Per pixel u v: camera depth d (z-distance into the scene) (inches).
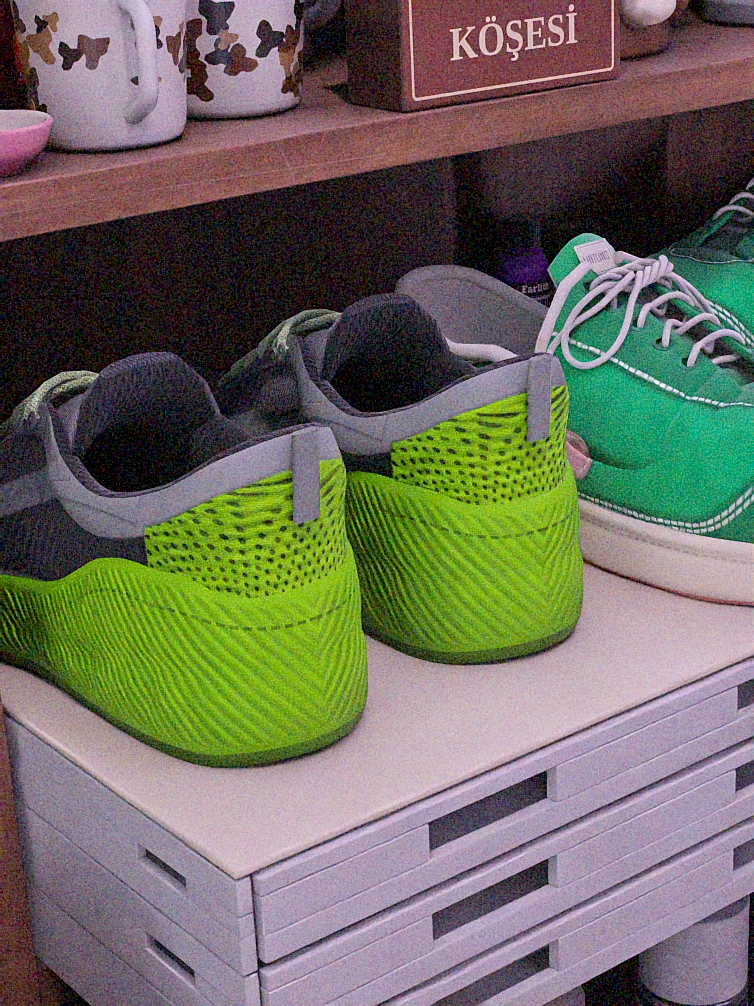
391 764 26.34
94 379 29.49
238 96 30.21
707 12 39.55
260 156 28.56
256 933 24.55
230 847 24.45
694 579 30.98
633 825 28.50
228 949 24.61
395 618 29.44
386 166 30.08
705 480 30.54
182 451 29.54
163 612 25.89
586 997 39.12
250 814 25.22
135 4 26.62
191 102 30.40
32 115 27.43
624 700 27.85
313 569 25.84
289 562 25.57
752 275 39.75
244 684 25.80
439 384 31.65
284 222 40.60
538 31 31.40
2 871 28.89
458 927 27.33
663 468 30.99
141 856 26.24
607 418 31.82
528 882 28.37
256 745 26.10
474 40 30.67
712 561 30.73
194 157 27.85
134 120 27.68
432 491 28.43
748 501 30.26
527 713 27.60
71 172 26.74
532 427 27.92
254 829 24.85
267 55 30.13
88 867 27.62
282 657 25.77
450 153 30.82
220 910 24.50
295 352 31.12
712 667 28.84
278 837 24.63
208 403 28.65
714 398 31.11
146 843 25.80
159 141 28.33
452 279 37.31
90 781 26.78
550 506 28.65
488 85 31.08
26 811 28.99
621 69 33.87
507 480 28.25
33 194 26.39
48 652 28.75
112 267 38.27
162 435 29.52
